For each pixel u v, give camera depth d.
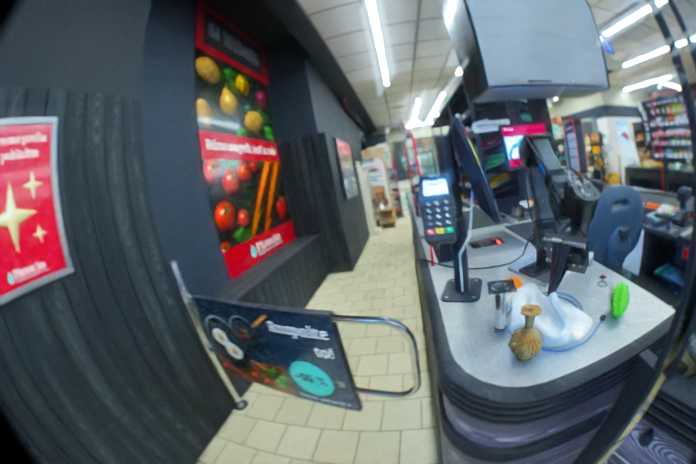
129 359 0.644
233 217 2.134
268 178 2.885
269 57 3.039
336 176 3.375
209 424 0.916
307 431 1.005
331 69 3.520
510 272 0.744
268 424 1.051
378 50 2.865
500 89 1.067
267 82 3.030
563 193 0.473
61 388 0.249
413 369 0.653
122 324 0.674
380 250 4.143
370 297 2.548
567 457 0.317
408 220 6.142
